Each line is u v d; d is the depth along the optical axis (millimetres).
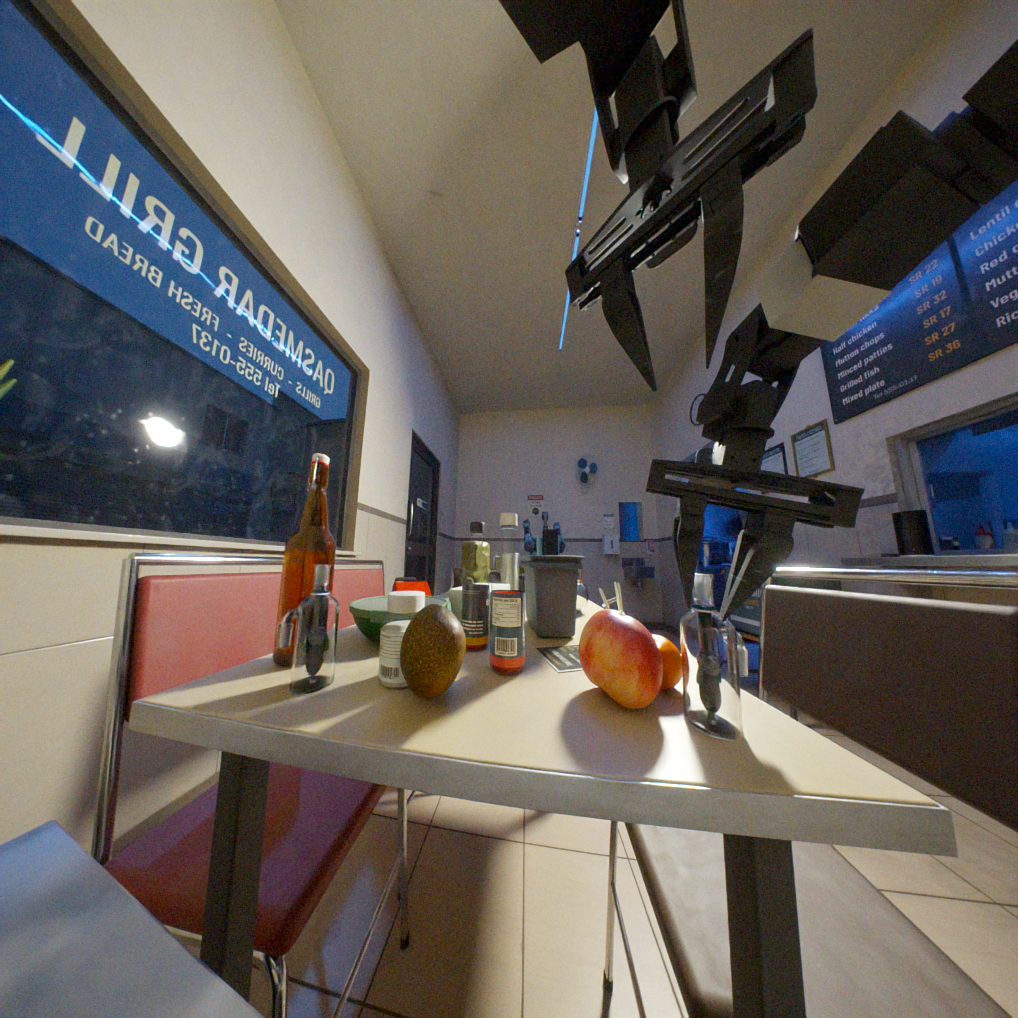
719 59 1279
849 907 313
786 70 114
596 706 253
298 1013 504
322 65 1328
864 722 371
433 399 3408
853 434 1515
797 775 163
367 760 190
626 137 167
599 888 733
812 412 1749
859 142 1447
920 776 310
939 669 305
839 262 145
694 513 220
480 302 2660
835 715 410
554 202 1873
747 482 217
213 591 524
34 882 134
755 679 2115
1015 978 534
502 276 2403
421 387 3008
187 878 333
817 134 1488
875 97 1349
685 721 226
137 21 737
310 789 484
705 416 231
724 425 222
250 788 265
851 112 1402
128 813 729
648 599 3884
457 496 4549
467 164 1693
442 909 682
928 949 274
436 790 180
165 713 221
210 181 957
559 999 534
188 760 875
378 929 636
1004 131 103
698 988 256
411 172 1732
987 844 808
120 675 387
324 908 671
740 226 134
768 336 188
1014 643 256
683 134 1528
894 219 127
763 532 190
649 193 162
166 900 317
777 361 199
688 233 224
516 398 4264
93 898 130
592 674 261
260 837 274
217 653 517
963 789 275
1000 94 101
